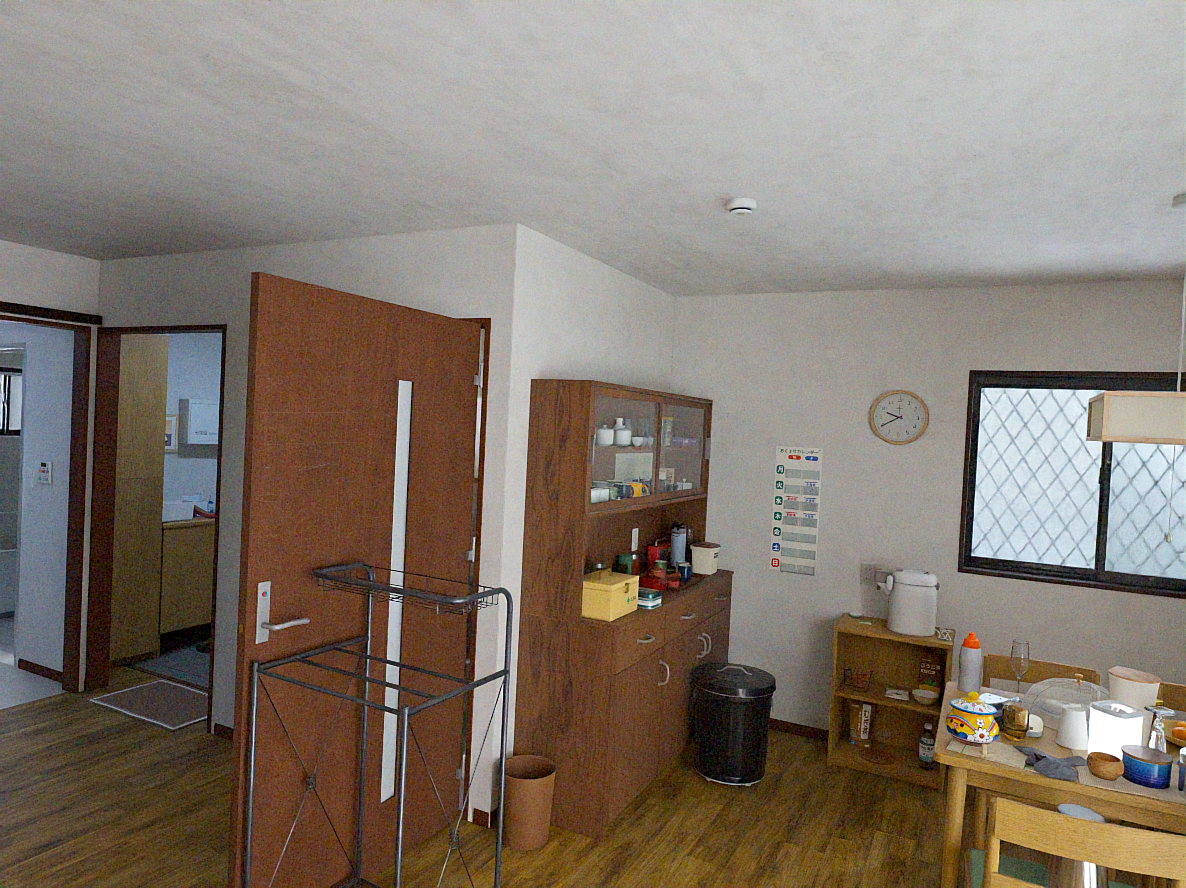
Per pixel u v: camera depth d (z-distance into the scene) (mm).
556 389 3128
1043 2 1363
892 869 2932
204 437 5434
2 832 2886
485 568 3100
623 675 3072
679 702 3669
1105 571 3642
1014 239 2927
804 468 4197
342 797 2555
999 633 3767
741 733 3490
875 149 2091
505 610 3110
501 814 2286
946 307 3878
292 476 2300
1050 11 1390
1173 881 1727
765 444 4296
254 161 2449
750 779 3516
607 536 3885
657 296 4313
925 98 1766
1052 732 2513
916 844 3123
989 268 3425
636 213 2827
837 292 4121
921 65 1613
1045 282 3656
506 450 3059
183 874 2682
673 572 4112
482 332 4919
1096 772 2169
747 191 2507
